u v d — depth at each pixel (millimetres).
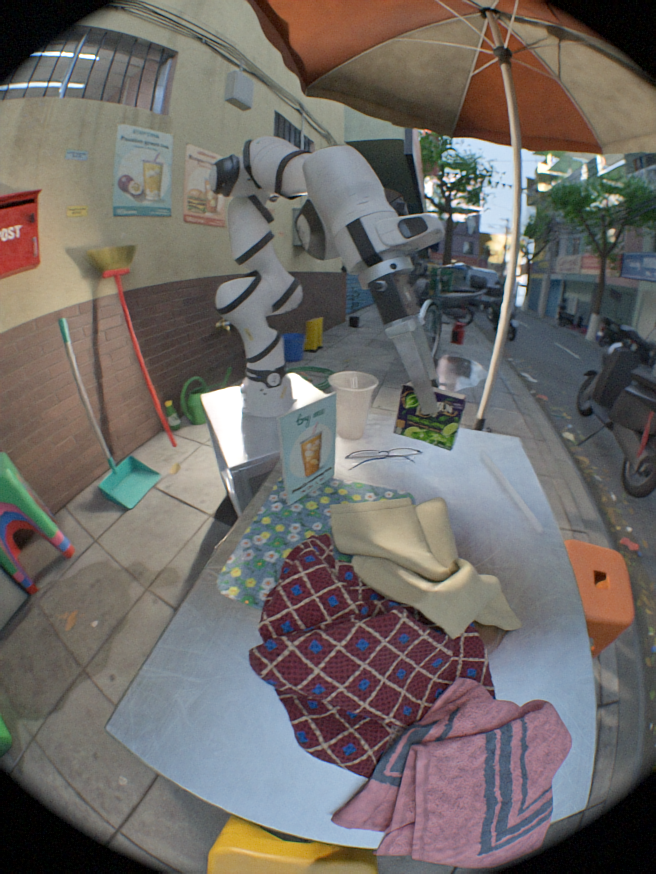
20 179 300
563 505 1021
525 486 420
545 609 225
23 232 424
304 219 307
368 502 400
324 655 178
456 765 87
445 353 3166
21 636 362
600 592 370
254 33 641
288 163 348
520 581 268
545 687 143
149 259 1176
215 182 436
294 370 2479
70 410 959
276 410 784
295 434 342
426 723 136
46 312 724
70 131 358
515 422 1715
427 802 64
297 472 374
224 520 1020
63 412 922
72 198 601
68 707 260
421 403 330
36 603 506
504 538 331
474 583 218
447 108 821
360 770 105
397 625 195
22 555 643
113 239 918
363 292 6163
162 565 806
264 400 765
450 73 525
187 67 575
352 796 87
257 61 932
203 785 81
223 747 123
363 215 245
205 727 137
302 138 1989
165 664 185
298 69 565
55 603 544
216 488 1174
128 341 1218
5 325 543
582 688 121
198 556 863
